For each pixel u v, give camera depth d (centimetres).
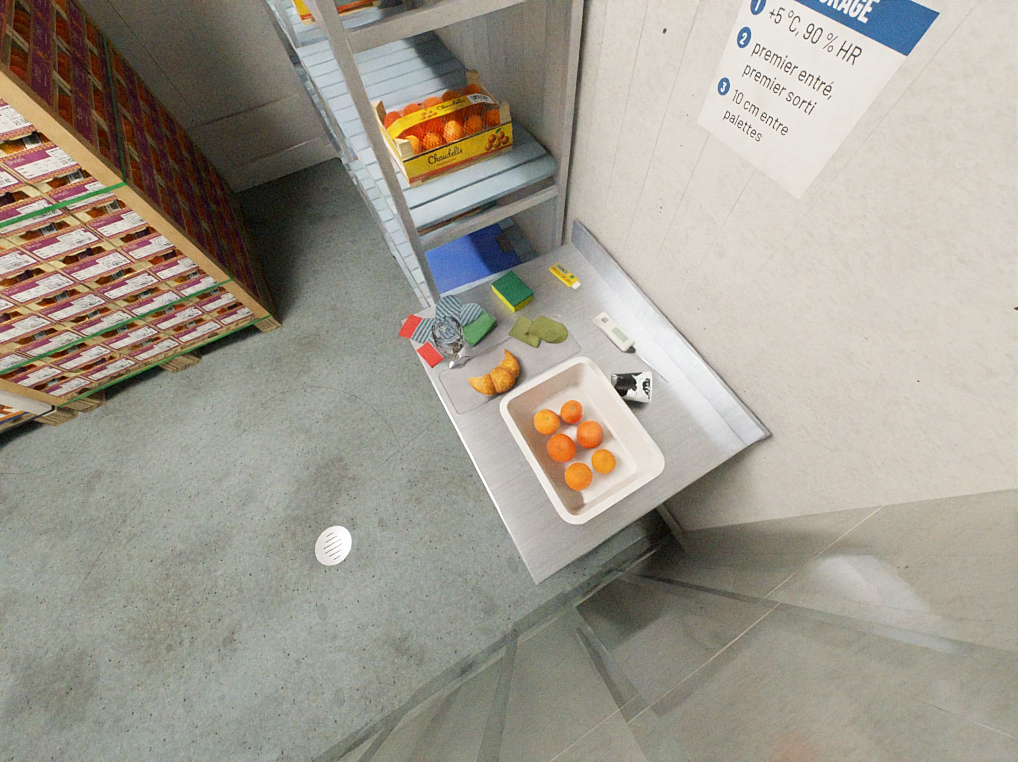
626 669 63.5
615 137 78.1
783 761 30.6
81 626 145.7
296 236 233.3
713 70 54.2
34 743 130.8
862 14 38.3
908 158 40.4
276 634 142.7
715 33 51.6
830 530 66.7
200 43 192.7
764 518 94.7
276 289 215.5
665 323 88.4
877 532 56.2
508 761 58.0
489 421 87.4
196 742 129.7
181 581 151.5
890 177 42.5
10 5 116.4
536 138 106.0
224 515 162.1
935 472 53.0
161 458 174.0
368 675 136.4
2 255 123.8
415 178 94.5
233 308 182.2
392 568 151.3
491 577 148.9
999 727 23.9
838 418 62.7
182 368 193.5
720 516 114.2
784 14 43.9
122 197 127.1
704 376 84.7
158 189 146.7
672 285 84.0
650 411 87.3
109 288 147.4
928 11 34.5
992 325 40.7
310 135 248.9
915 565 43.8
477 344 96.5
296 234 234.1
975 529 43.4
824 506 74.6
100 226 130.7
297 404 183.9
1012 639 28.8
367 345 197.4
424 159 91.7
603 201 92.0
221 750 128.6
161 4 176.9
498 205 152.4
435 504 161.6
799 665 39.8
